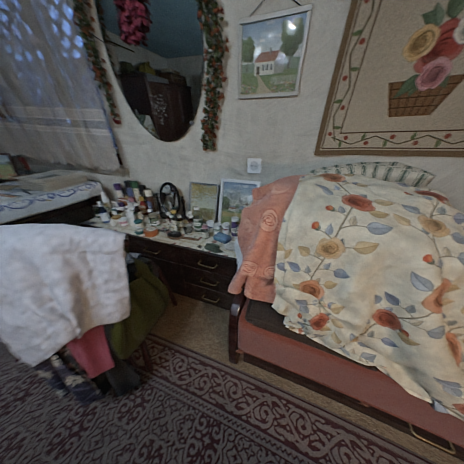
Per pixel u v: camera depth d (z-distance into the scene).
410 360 0.533
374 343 0.594
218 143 1.151
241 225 0.708
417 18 0.712
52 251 0.542
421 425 0.739
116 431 0.868
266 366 1.010
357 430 0.873
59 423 0.900
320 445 0.831
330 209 0.510
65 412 0.929
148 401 0.949
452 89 0.758
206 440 0.838
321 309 0.603
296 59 0.852
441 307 0.465
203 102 1.071
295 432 0.860
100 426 0.884
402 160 0.902
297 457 0.803
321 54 0.826
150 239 1.191
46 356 0.670
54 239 0.549
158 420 0.892
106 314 0.647
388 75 0.789
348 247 0.492
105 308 0.643
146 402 0.946
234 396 0.960
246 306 0.898
